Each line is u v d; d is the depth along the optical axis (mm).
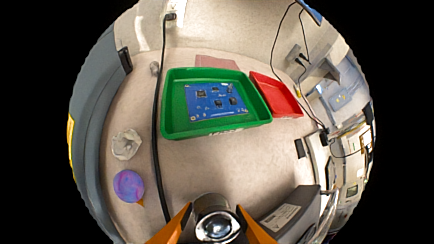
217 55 229
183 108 117
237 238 51
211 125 119
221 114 127
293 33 159
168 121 92
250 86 151
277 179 115
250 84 150
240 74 163
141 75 125
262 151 128
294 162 139
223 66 201
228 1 75
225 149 114
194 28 164
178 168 89
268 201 97
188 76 137
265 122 115
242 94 164
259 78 197
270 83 216
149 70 135
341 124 949
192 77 142
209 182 92
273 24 148
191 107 119
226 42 240
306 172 140
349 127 81
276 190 107
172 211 67
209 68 135
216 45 247
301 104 271
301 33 139
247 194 96
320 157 155
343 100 735
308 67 290
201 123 116
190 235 58
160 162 86
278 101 199
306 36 141
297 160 143
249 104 157
